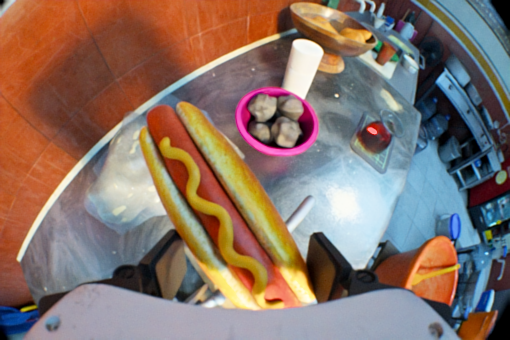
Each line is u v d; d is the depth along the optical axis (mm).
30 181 213
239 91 450
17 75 87
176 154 83
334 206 345
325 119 431
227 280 79
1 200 124
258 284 72
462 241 1082
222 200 87
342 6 683
